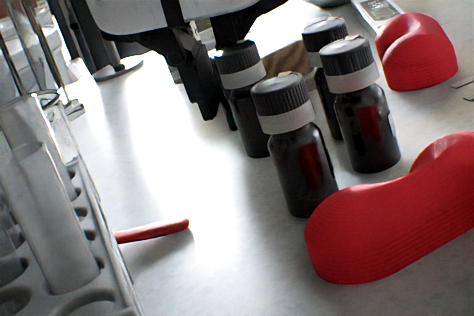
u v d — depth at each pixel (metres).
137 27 0.438
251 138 0.440
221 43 0.457
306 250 0.334
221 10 0.426
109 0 0.431
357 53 0.359
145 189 0.459
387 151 0.376
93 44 0.840
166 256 0.371
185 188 0.441
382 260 0.293
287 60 0.515
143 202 0.442
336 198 0.308
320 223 0.303
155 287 0.347
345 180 0.384
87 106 0.685
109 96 0.692
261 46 0.535
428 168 0.308
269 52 0.513
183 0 0.425
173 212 0.416
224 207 0.401
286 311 0.297
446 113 0.419
